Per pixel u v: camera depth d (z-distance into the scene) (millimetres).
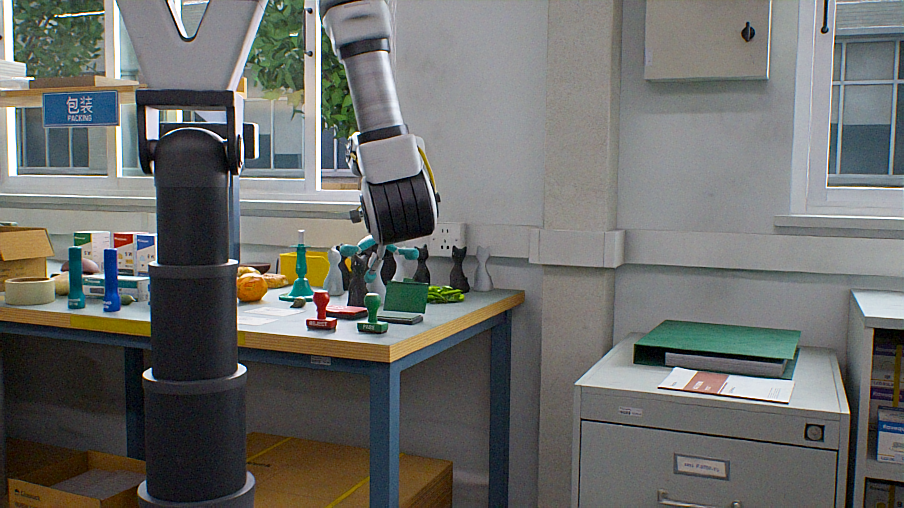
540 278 2073
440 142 2147
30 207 2722
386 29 1137
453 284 1987
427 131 2159
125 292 1807
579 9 1864
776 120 1836
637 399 1417
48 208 2691
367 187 1143
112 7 2620
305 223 2293
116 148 2658
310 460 1943
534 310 2085
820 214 1876
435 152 2155
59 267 2435
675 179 1929
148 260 2160
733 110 1869
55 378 2738
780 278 1859
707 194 1905
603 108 1861
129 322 1591
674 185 1931
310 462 1929
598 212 1883
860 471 1452
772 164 1847
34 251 1974
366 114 1148
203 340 1129
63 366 2720
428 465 1920
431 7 2128
